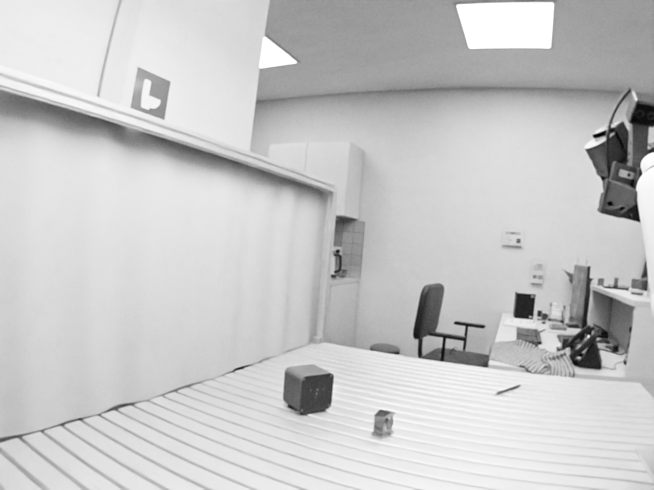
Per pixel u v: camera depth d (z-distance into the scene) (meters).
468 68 3.036
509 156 3.269
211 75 1.416
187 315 1.007
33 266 0.626
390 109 3.704
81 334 0.723
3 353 0.575
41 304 0.643
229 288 1.147
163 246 0.919
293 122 4.106
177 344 0.977
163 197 0.907
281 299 1.395
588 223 2.991
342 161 3.510
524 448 0.759
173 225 0.946
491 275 3.292
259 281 1.282
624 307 2.023
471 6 2.153
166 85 1.227
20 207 0.598
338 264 3.832
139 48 1.109
